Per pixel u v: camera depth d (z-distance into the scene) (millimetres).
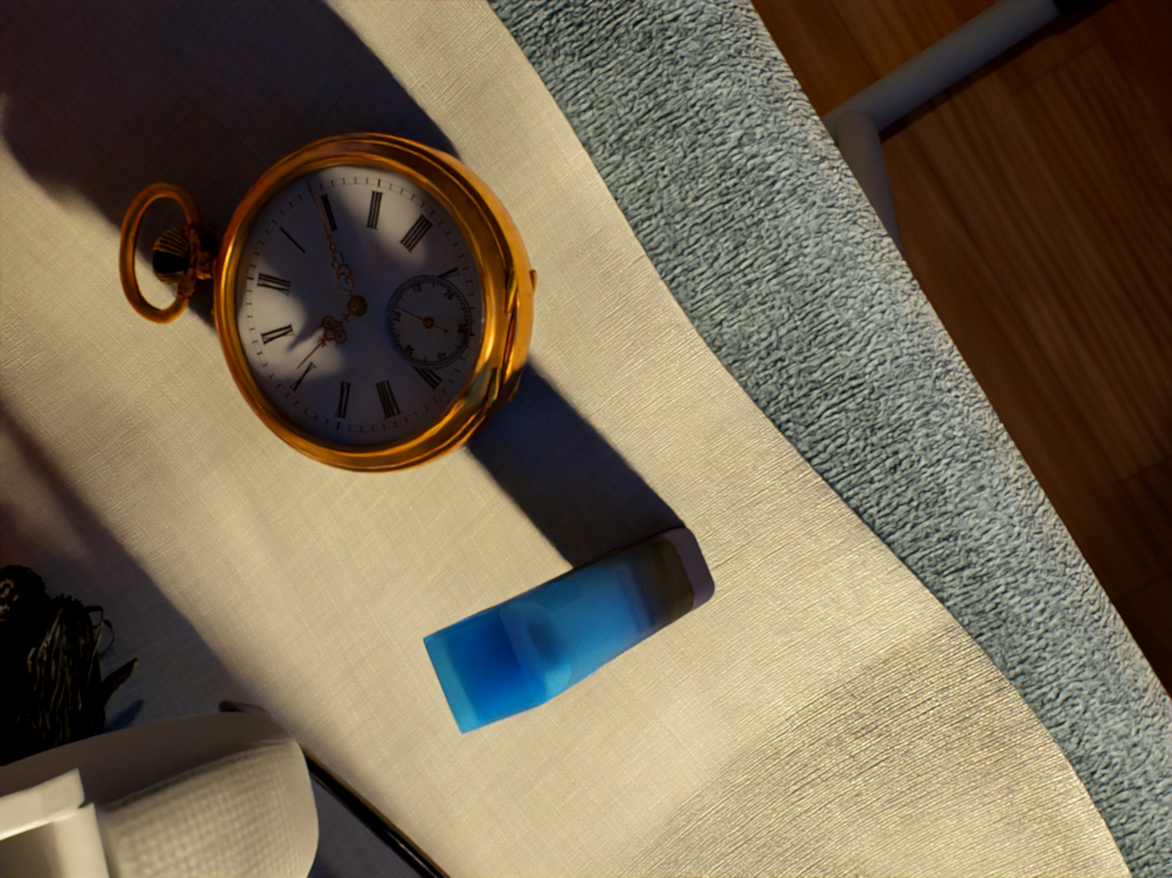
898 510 300
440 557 324
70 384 342
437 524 324
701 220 305
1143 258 1141
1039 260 1159
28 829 185
